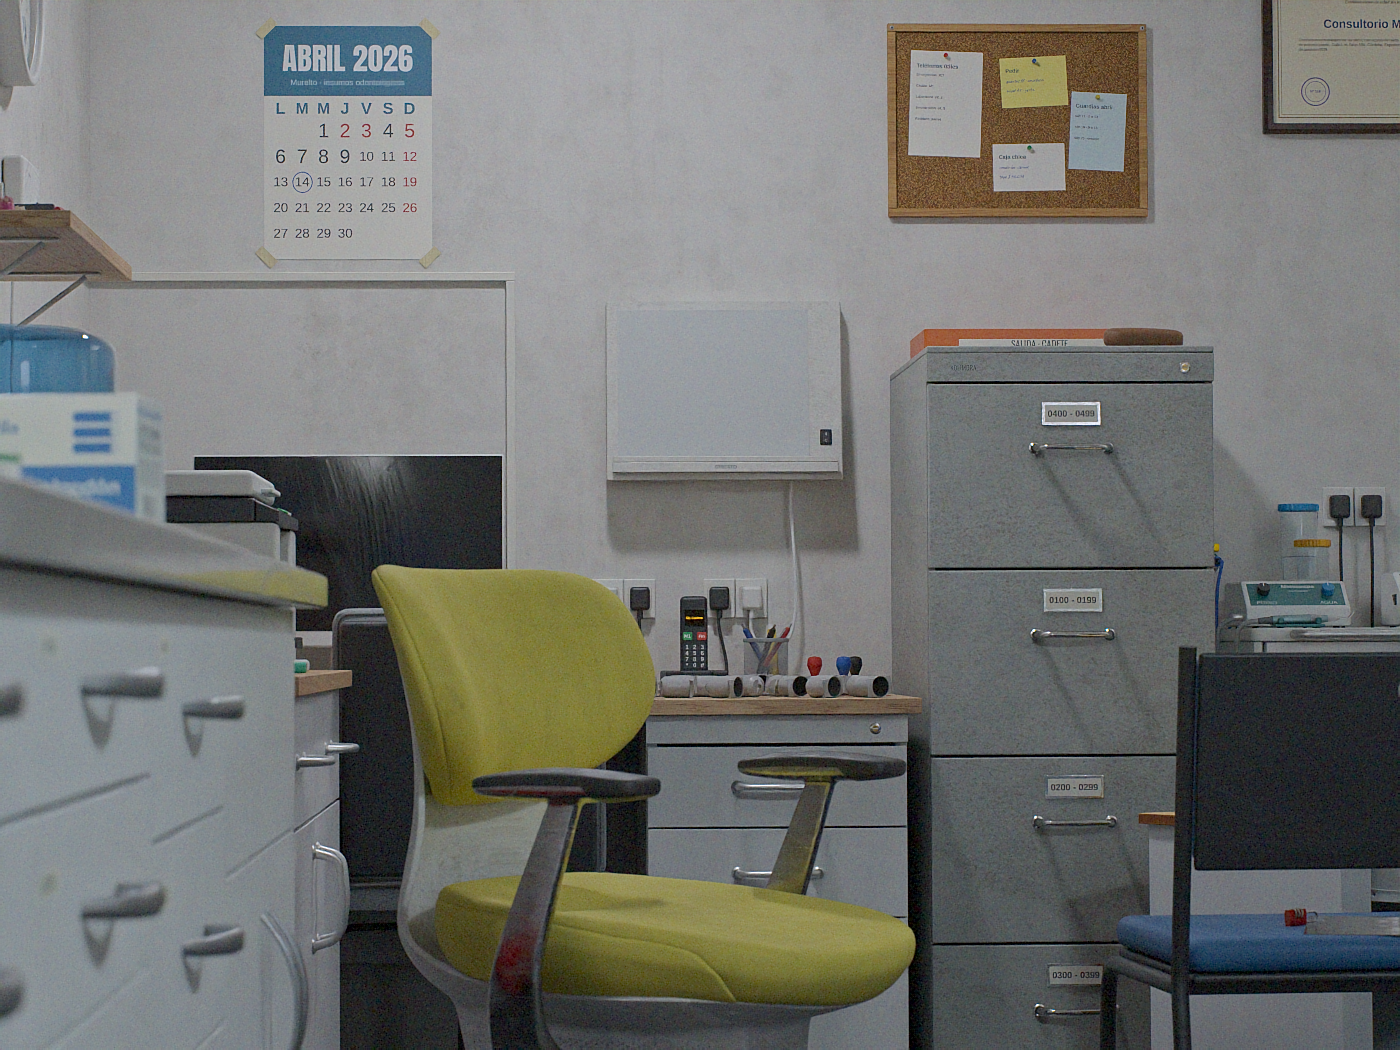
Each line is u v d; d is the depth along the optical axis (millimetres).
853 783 5716
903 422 6170
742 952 3699
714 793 5706
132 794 1974
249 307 6382
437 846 4073
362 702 5576
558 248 6408
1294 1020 5160
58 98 5965
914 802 6010
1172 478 5804
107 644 1863
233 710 2286
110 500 2144
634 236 6414
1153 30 6466
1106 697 5787
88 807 1783
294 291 6386
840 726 5718
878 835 5715
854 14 6444
